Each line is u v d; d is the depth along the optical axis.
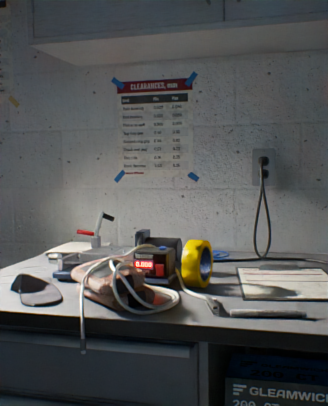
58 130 1.721
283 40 1.352
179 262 1.299
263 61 1.519
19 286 1.118
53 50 1.433
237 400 1.003
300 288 1.095
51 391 1.011
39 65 1.718
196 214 1.618
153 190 1.650
